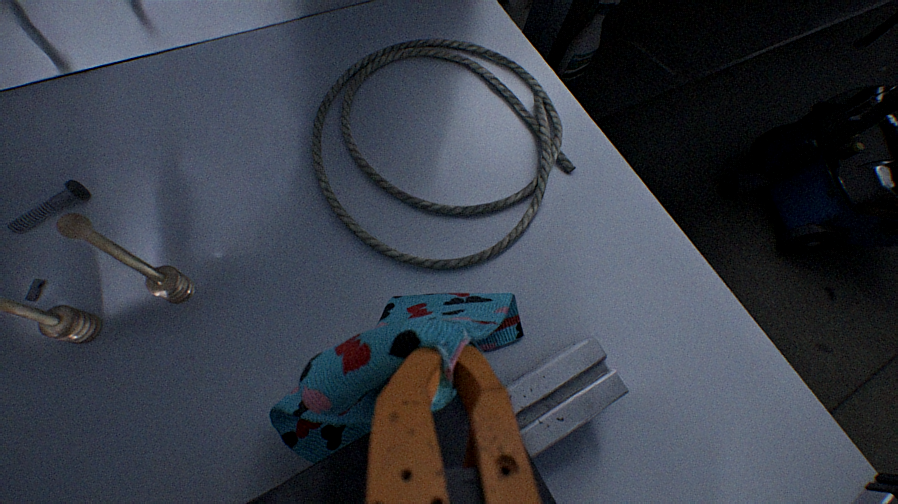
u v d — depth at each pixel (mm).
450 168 346
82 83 335
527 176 353
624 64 1309
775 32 1476
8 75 316
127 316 268
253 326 275
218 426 250
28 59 314
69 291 270
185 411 251
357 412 182
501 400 102
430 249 314
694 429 284
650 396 290
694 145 1459
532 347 293
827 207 1154
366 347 147
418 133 356
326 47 383
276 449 249
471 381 117
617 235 340
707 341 312
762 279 1269
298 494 202
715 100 1566
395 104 366
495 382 110
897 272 1345
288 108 350
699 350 308
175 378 257
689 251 342
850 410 1134
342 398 155
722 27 1449
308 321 281
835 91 1675
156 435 244
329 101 351
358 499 204
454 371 127
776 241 1334
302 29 388
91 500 228
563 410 239
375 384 152
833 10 1578
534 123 368
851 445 293
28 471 230
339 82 359
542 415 239
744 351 312
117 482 232
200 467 240
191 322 272
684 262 337
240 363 265
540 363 277
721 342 313
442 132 360
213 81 352
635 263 331
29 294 261
